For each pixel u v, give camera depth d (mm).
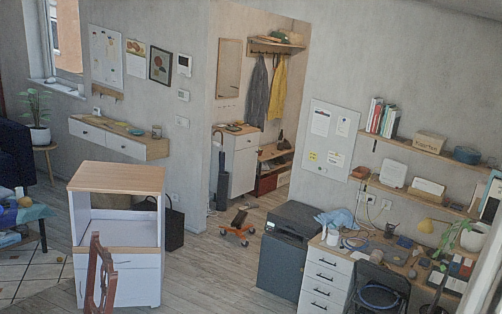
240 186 4705
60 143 4242
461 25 2723
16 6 3830
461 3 2219
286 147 5448
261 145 5377
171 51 3474
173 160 3855
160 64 3529
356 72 3044
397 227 3360
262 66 4732
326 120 3230
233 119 4675
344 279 2956
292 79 5346
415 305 3554
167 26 3407
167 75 3544
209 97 3570
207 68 3434
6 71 4143
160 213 2694
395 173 3068
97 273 2705
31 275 3025
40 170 4455
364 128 3054
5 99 4280
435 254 1713
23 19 3855
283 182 5638
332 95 3160
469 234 1597
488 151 2937
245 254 3932
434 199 3007
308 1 2982
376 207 3360
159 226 2731
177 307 3089
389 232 3329
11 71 4122
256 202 4988
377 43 2928
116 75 3719
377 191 3310
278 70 5033
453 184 3096
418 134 2856
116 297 2839
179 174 3888
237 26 4232
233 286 3463
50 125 4202
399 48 2893
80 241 2677
